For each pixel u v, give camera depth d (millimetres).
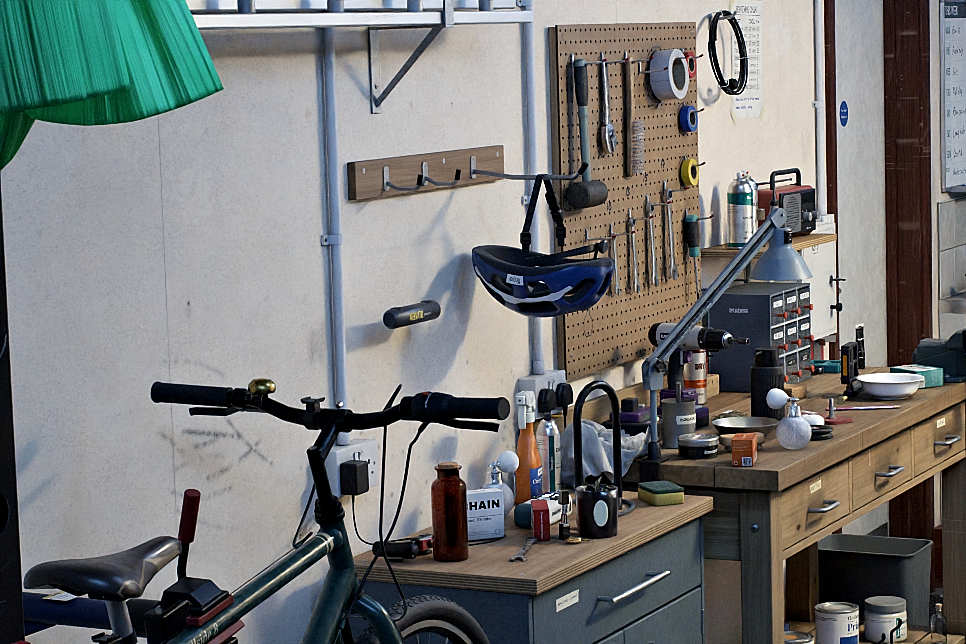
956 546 6213
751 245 5164
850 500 5399
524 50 5145
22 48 1366
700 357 5788
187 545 3444
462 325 4931
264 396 3728
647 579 4686
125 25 1379
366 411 4601
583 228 5363
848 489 5385
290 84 4335
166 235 4011
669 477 5016
